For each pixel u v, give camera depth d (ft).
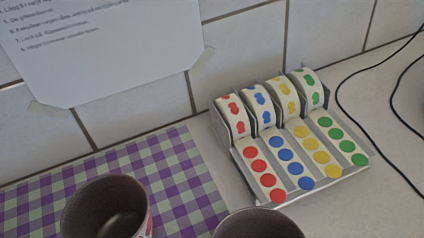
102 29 1.221
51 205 1.433
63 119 1.417
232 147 1.521
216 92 1.658
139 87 1.459
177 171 1.484
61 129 1.447
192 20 1.338
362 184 1.353
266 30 1.522
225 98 1.432
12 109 1.297
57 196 1.460
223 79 1.619
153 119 1.615
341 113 1.616
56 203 1.437
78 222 1.197
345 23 1.687
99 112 1.466
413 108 1.590
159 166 1.512
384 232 1.216
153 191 1.428
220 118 1.401
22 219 1.402
